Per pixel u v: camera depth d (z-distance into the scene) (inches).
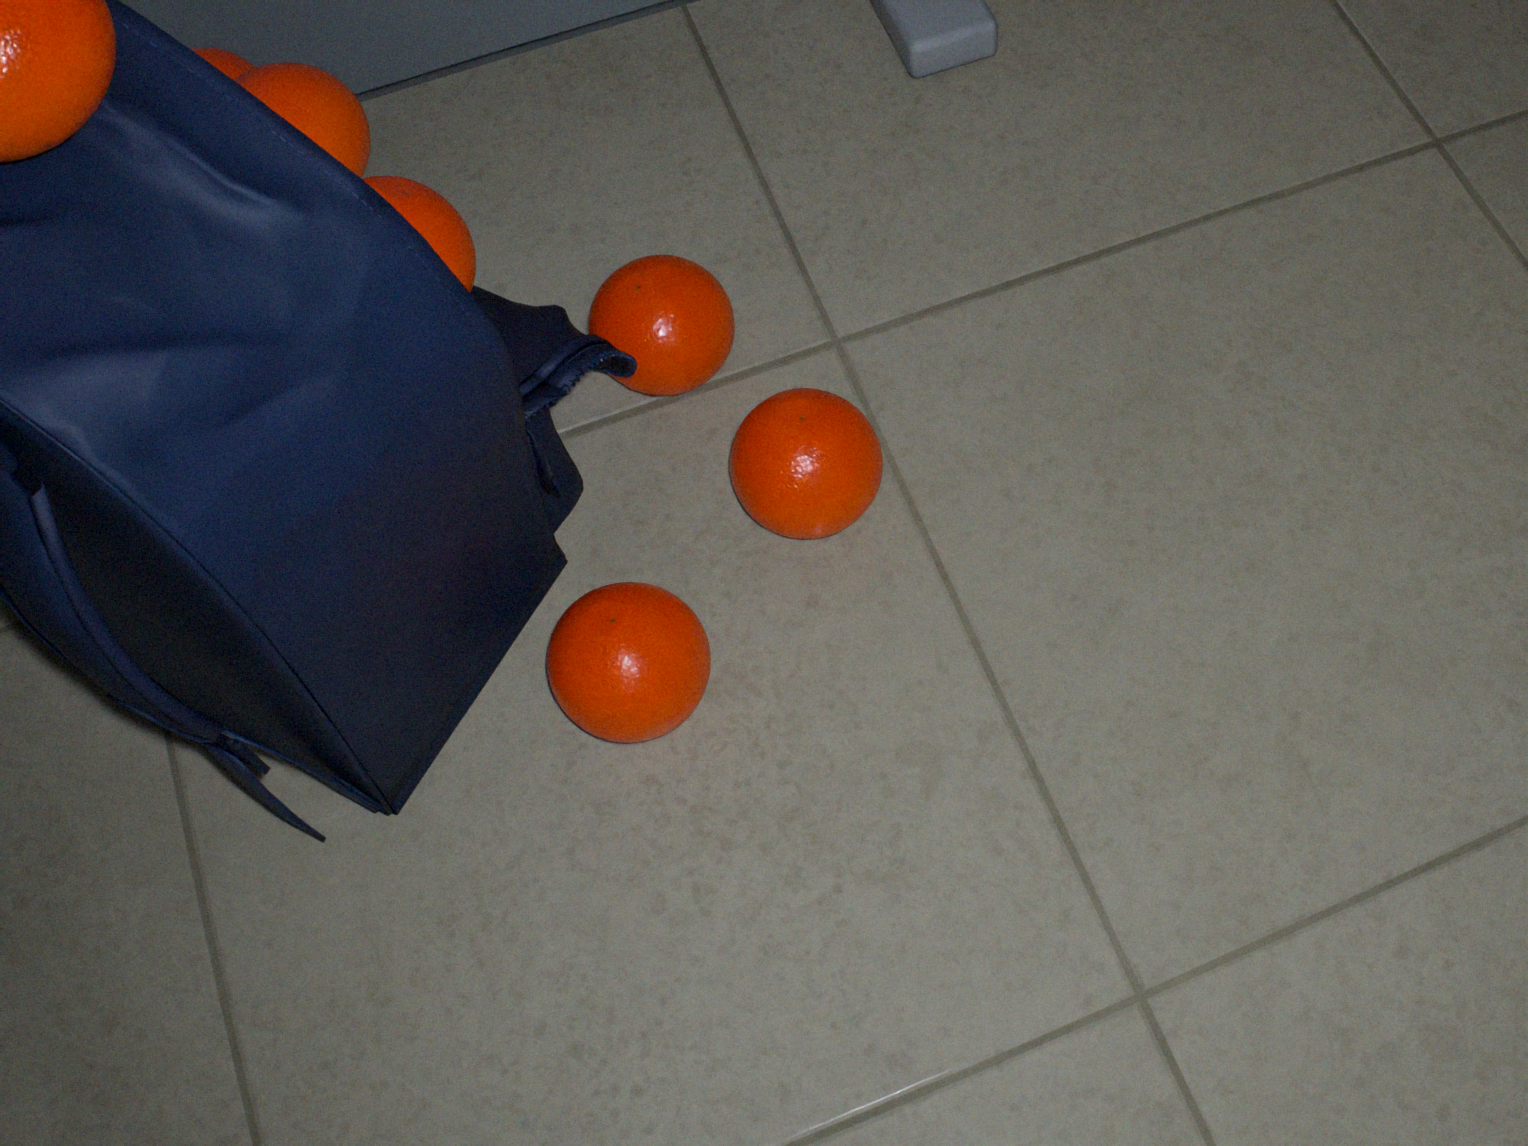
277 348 23.79
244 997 30.70
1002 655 34.93
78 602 23.38
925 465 37.22
